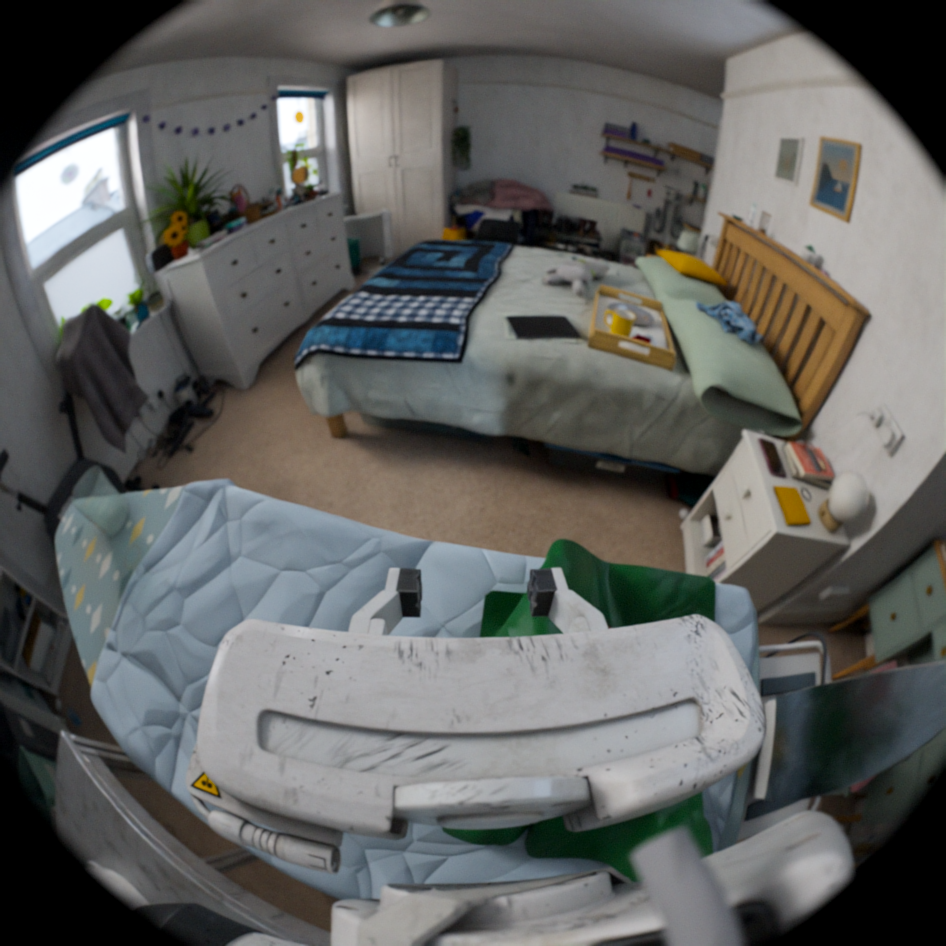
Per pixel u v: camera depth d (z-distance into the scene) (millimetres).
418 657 110
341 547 350
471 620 308
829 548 702
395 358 1210
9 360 453
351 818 58
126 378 987
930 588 380
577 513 1427
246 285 1682
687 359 1115
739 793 168
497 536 1361
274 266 1861
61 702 540
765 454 864
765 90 504
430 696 97
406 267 1680
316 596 316
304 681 96
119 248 1030
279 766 67
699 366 1021
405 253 1853
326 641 112
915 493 399
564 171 2818
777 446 904
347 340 1224
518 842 174
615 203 2883
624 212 2936
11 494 484
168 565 317
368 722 87
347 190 2982
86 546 310
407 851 166
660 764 67
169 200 1135
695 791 61
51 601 739
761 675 266
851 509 584
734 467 1005
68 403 797
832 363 746
